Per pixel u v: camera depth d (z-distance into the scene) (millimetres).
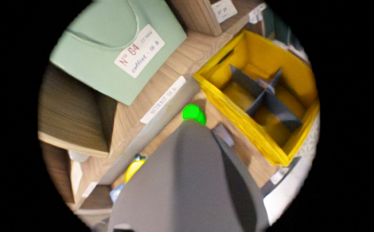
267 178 393
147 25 169
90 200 535
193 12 170
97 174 234
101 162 232
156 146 695
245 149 481
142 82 230
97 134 234
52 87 181
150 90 224
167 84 209
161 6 159
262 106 487
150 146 714
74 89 260
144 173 56
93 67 155
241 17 185
